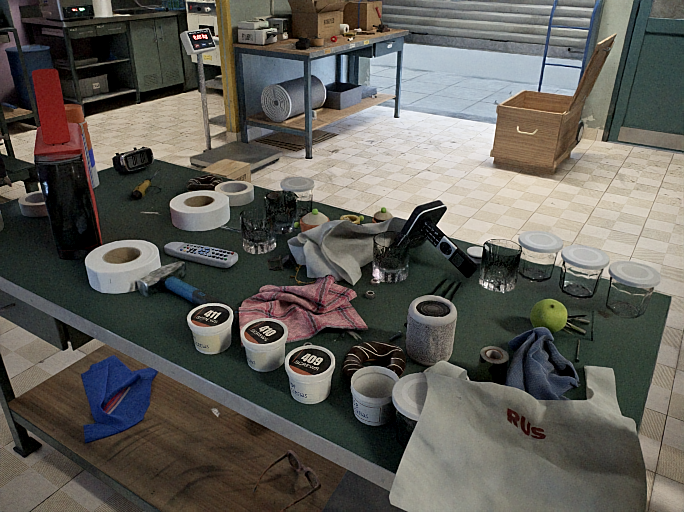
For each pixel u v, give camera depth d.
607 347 1.091
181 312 1.183
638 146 4.838
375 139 4.955
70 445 1.652
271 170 4.251
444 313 1.008
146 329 1.130
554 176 4.187
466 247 1.449
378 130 5.198
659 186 4.027
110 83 6.147
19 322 1.418
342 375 1.013
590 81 4.151
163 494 1.507
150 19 5.884
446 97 6.360
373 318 1.169
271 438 1.681
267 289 1.222
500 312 1.192
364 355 1.026
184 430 1.706
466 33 5.115
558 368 1.006
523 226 3.432
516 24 4.868
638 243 3.246
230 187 1.734
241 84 4.570
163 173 1.900
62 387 1.867
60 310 1.201
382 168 4.309
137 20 5.760
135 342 1.093
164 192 1.755
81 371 1.938
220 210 1.527
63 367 2.257
